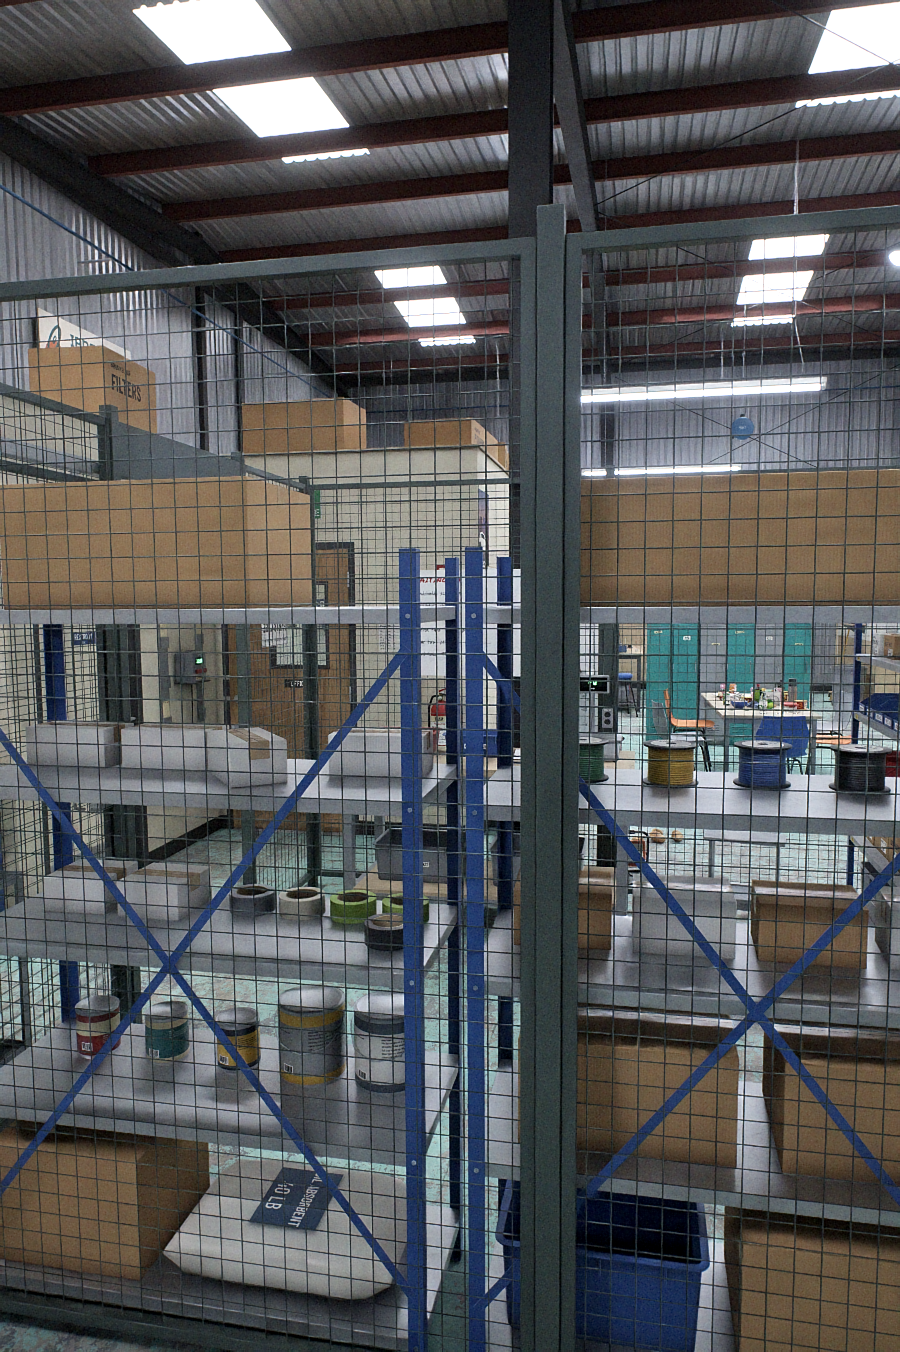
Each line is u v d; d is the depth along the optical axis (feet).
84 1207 7.200
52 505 6.657
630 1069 6.345
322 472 21.545
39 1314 6.962
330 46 23.974
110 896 7.627
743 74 26.170
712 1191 6.035
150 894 7.435
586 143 28.925
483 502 21.635
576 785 5.759
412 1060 6.366
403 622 6.089
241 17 22.590
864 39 24.438
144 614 6.476
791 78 26.297
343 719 22.006
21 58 24.263
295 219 37.557
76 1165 6.825
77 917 7.504
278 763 6.821
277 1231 7.111
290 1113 6.964
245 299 42.259
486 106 27.711
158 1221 6.725
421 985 6.339
